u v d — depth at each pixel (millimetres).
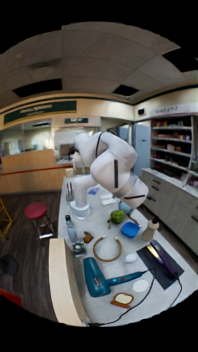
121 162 196
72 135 6507
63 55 500
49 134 6031
